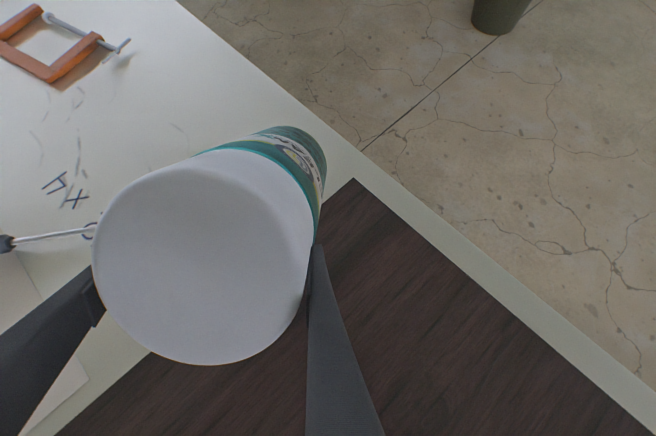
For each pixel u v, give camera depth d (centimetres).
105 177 56.6
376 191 54.6
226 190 9.6
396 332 45.5
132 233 9.9
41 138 60.2
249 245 10.0
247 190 9.6
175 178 9.5
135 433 41.1
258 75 65.7
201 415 41.8
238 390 42.9
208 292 10.4
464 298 47.2
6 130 61.1
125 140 59.7
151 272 10.2
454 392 42.4
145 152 58.6
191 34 70.9
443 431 40.7
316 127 60.2
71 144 59.5
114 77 66.1
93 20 73.3
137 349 45.3
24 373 8.2
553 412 41.4
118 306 10.5
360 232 51.5
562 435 40.4
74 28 70.0
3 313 47.4
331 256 50.0
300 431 41.0
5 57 67.2
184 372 43.9
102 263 10.2
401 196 54.2
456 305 46.8
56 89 65.1
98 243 10.0
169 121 61.3
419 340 45.0
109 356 45.0
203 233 9.9
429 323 45.9
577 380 42.8
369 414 7.1
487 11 175.0
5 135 60.6
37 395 8.6
